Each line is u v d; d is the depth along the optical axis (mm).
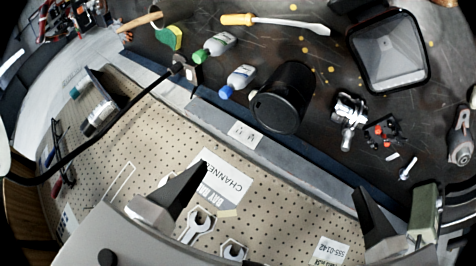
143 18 214
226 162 376
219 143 400
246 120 436
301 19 184
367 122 243
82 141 351
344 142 257
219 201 326
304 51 227
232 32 274
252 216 315
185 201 68
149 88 383
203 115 405
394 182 281
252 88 379
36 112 389
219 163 373
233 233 292
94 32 1024
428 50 71
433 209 114
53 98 466
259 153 363
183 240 261
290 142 411
